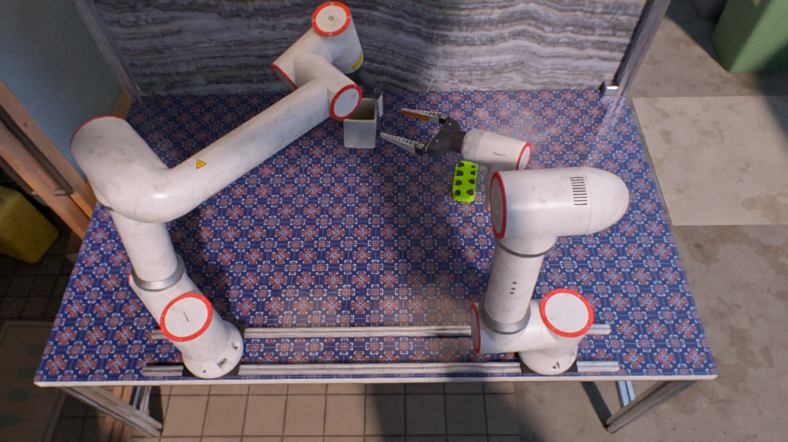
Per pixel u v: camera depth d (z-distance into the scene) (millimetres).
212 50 1771
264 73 1853
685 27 3186
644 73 2987
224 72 1849
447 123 1340
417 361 1400
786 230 2435
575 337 1184
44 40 1593
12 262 2415
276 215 1651
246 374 1384
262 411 2049
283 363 1404
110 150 941
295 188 1704
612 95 1897
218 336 1271
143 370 1383
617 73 1861
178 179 928
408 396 2070
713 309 2239
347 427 2013
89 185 1795
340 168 1744
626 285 1506
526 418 2020
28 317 2272
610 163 1736
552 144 1783
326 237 1606
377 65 1826
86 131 967
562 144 1782
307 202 1675
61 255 2430
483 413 2032
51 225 2417
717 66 3006
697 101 2863
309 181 1718
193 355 1266
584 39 1742
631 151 1761
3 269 2396
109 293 1520
